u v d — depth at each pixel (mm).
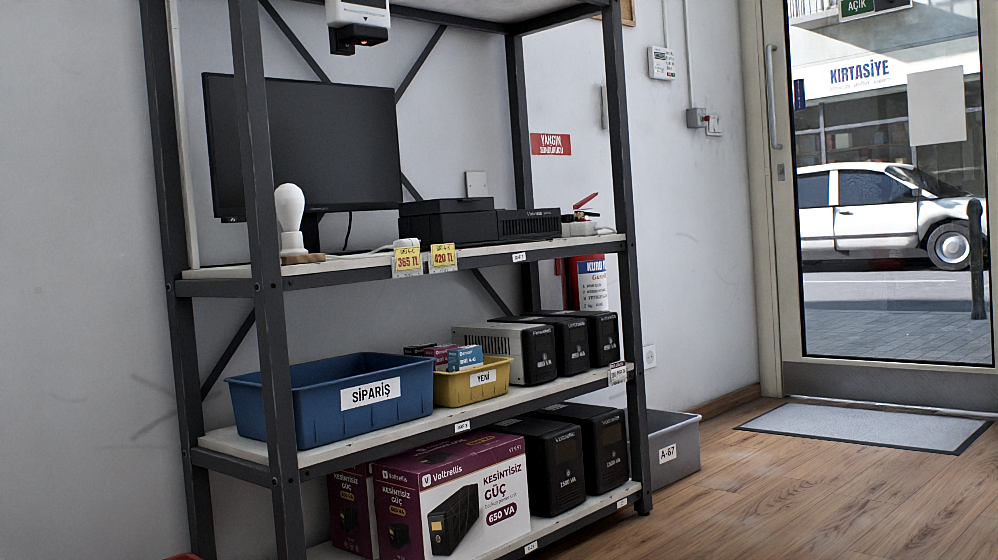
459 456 1877
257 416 1696
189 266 1844
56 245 1647
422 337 2324
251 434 1727
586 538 2218
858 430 3037
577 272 2615
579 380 2146
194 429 1784
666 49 3185
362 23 1730
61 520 1645
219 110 1726
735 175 3602
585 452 2254
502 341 2122
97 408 1698
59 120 1653
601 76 2928
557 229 2129
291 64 2036
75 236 1673
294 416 1596
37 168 1623
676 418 2795
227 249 1909
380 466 1854
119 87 1739
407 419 1788
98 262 1704
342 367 1978
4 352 1577
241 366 1930
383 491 1855
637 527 2269
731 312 3560
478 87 2494
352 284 2157
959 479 2452
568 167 2791
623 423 2319
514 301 2593
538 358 2080
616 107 2282
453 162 2417
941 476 2490
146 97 1779
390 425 1756
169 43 1817
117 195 1733
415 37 2320
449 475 1833
